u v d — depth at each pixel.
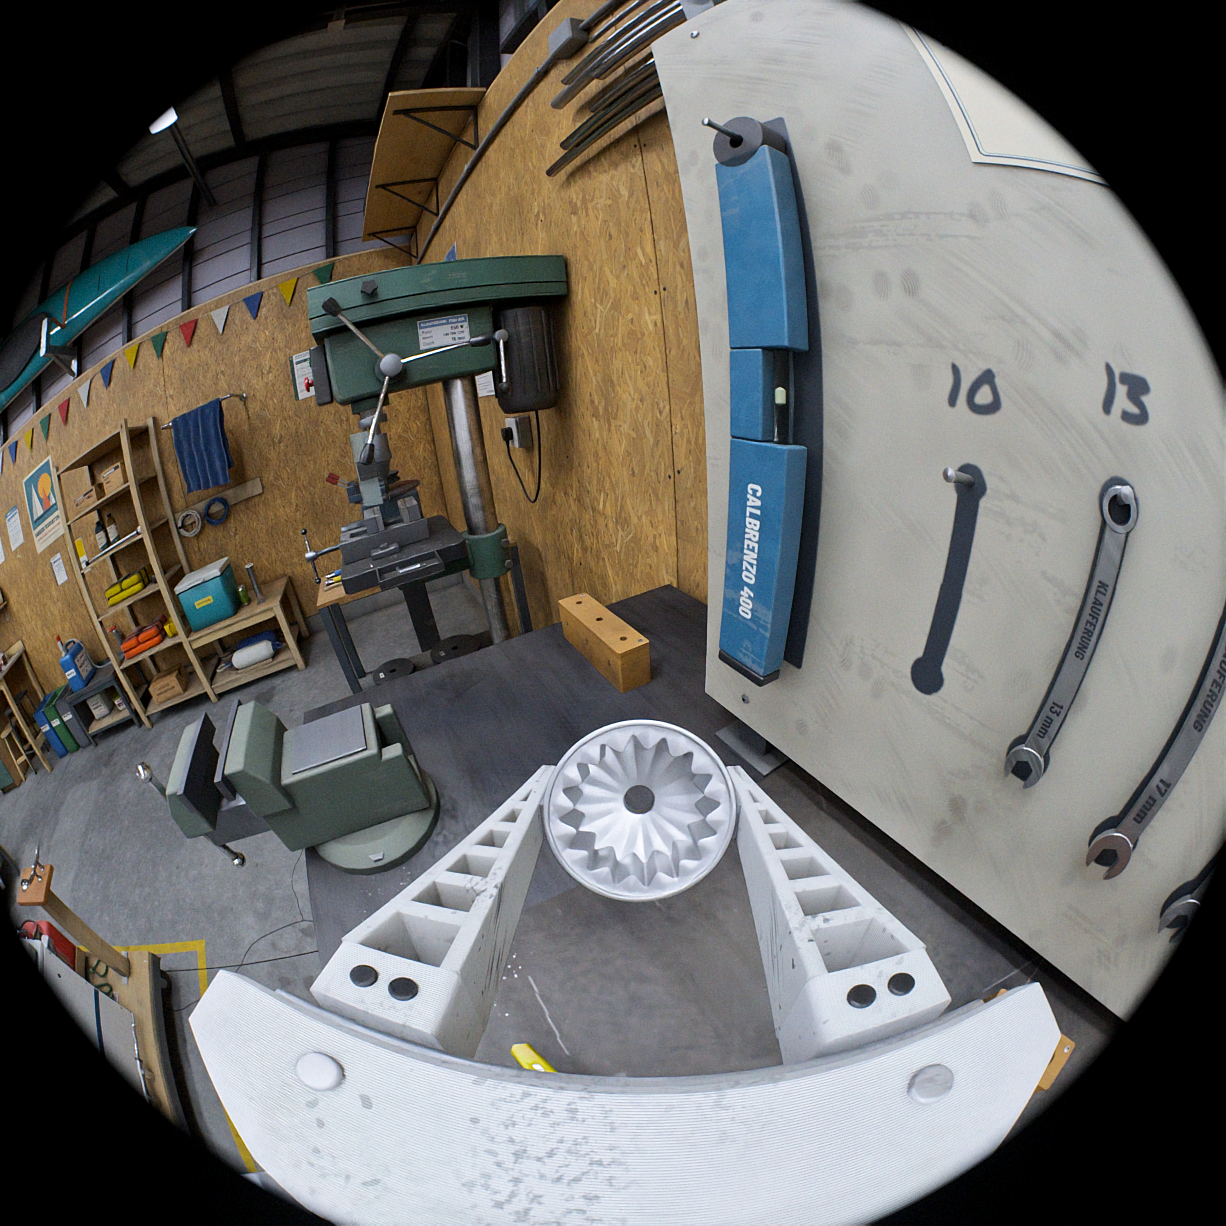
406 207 1.479
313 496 2.407
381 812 0.371
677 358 0.611
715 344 0.300
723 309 0.277
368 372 0.694
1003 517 0.162
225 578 1.973
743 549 0.300
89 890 0.693
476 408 0.862
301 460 2.278
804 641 0.327
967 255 0.113
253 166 1.096
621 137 0.450
